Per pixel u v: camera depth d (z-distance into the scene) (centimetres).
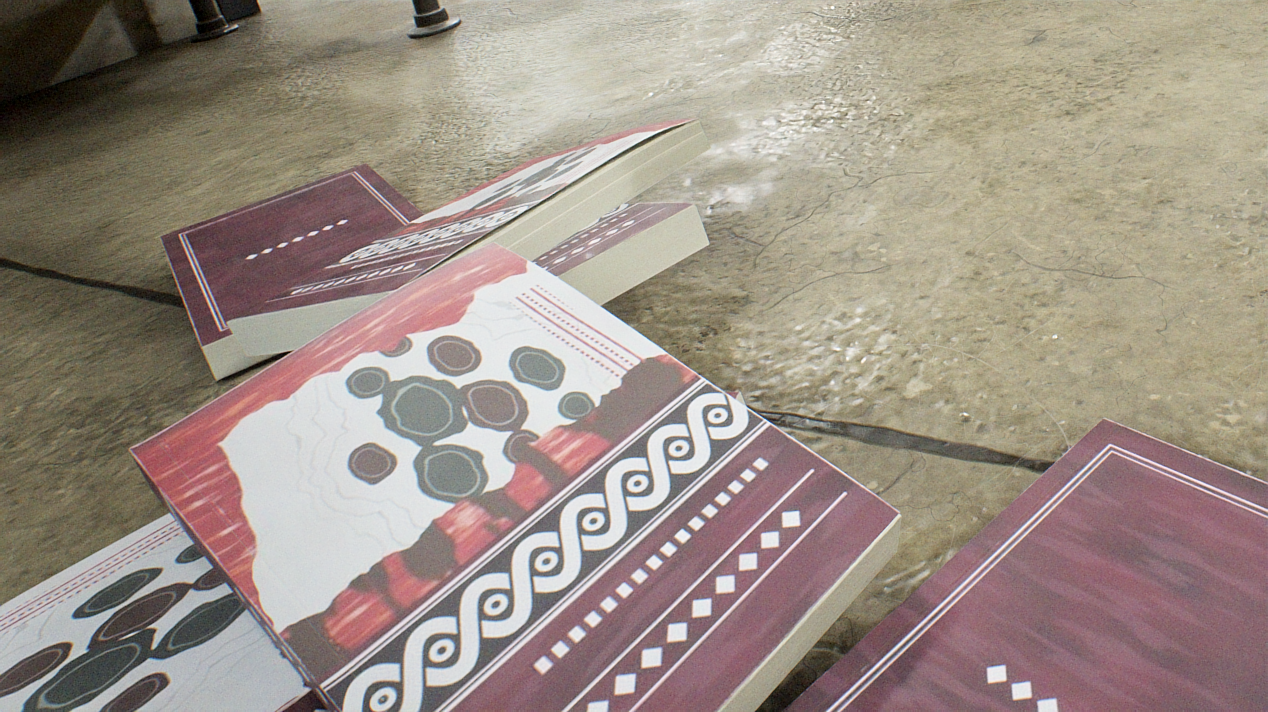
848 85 77.0
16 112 115.1
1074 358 42.2
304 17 138.0
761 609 27.1
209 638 29.1
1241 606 27.3
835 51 85.1
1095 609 28.1
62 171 90.3
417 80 98.4
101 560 32.9
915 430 39.7
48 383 54.0
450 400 32.6
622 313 51.5
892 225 55.5
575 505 29.6
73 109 111.7
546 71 93.8
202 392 50.6
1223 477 31.9
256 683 27.3
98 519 42.2
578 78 90.1
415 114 88.3
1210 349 41.3
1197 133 59.8
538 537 28.7
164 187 81.3
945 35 84.3
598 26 105.9
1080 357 42.2
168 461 30.4
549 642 26.2
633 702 24.9
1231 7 79.2
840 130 69.1
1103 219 52.4
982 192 57.4
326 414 32.0
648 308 51.5
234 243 62.0
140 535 33.9
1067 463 33.8
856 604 32.3
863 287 50.1
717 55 89.5
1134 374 40.6
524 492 29.9
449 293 36.6
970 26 85.4
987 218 54.5
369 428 31.6
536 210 46.1
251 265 58.6
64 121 107.3
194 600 30.6
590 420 32.1
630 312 51.4
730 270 53.8
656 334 49.1
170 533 33.8
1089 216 52.9
